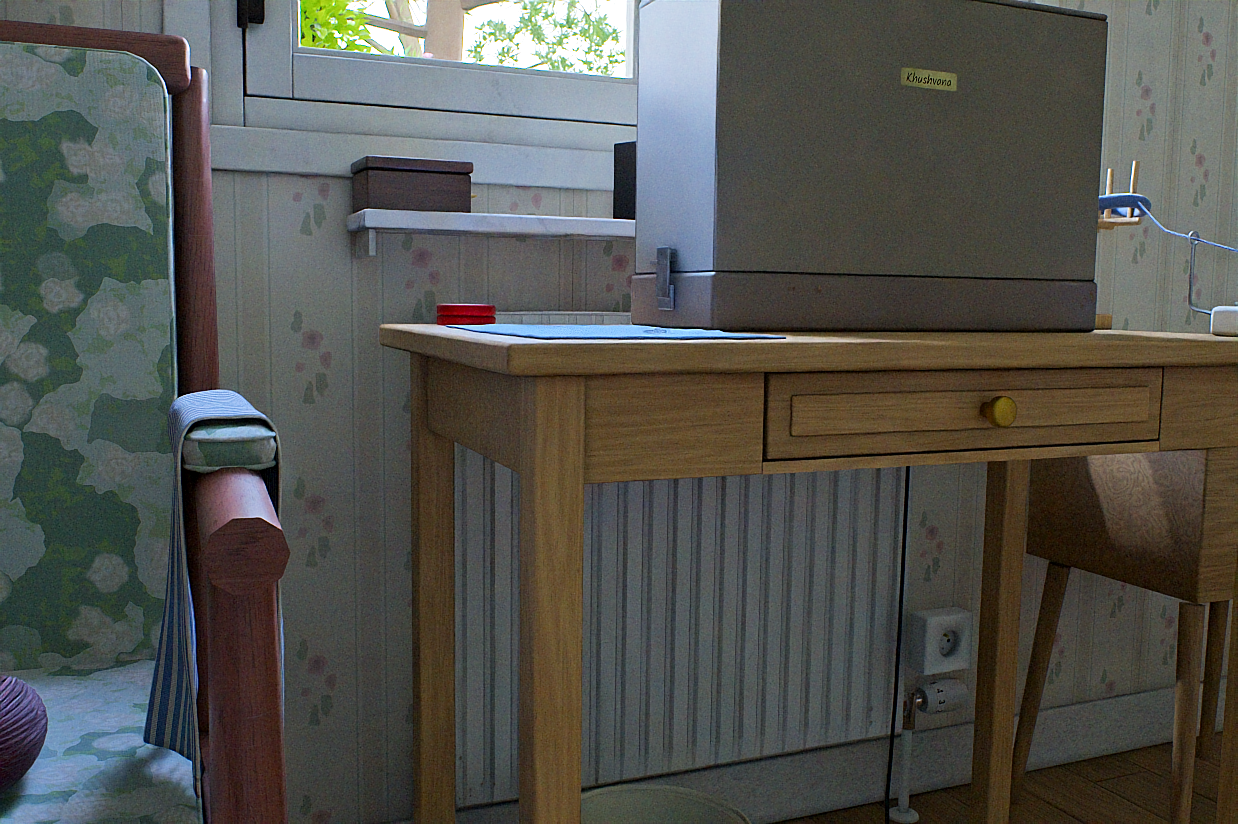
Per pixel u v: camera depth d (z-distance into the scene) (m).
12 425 0.992
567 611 0.835
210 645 0.611
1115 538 1.494
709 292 1.058
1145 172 1.811
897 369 0.899
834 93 1.086
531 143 1.401
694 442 0.874
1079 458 1.549
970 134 1.155
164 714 0.780
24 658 0.977
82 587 0.999
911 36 1.114
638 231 1.216
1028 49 1.173
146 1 1.214
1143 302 1.838
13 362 0.997
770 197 1.070
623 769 1.432
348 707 1.382
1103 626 1.877
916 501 1.695
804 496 1.494
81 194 1.031
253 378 1.299
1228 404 1.106
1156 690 1.933
